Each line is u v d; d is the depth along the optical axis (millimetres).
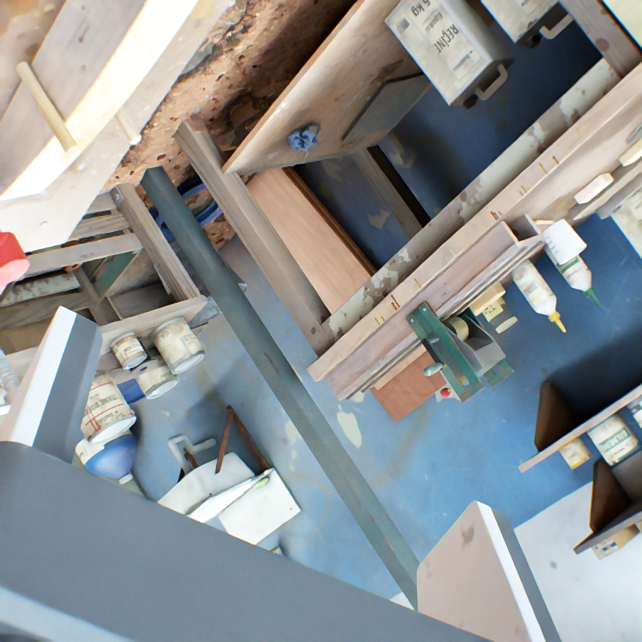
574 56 2986
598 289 3127
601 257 3095
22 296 3129
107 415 2965
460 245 2430
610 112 2102
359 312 2719
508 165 2326
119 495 113
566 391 3288
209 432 4485
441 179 3403
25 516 103
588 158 2324
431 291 2556
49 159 914
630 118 2209
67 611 95
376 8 2545
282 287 2870
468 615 176
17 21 809
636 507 3025
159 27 799
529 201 2368
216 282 3046
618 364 3143
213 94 2945
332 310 3703
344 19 2531
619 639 3369
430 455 3718
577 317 3199
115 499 112
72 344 162
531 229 2457
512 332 3369
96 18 801
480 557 182
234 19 2658
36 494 106
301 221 3636
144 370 2984
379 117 3193
